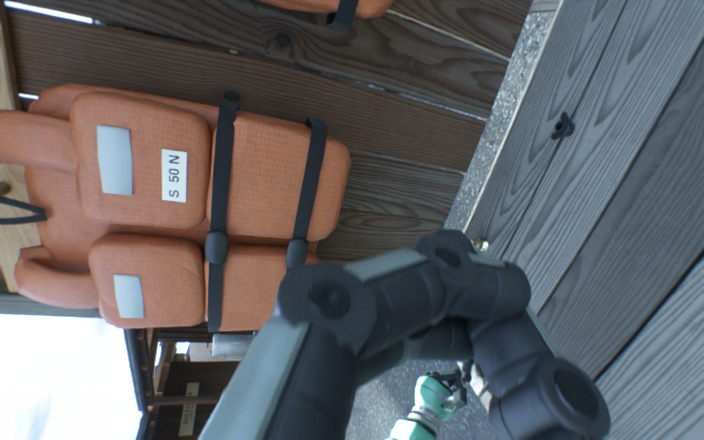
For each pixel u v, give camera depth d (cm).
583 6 46.9
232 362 717.0
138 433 412.2
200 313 52.1
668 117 35.6
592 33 45.4
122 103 34.6
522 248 55.8
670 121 35.4
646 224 37.3
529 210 55.0
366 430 229.4
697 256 32.4
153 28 41.6
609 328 40.3
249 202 44.5
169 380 634.4
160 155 38.1
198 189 41.8
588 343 42.7
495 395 7.9
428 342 8.7
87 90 36.6
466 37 53.7
